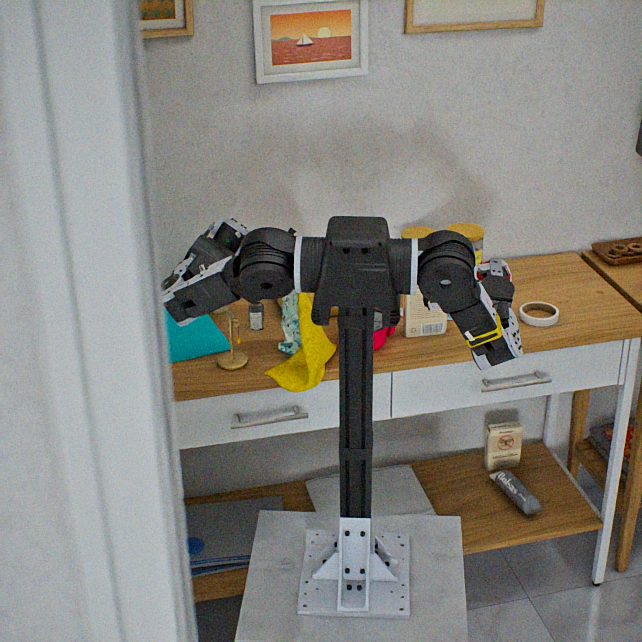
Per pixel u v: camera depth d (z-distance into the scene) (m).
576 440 3.046
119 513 0.763
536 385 2.461
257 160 2.481
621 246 2.770
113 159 0.643
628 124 2.682
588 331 2.414
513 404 3.003
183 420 2.266
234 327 2.441
